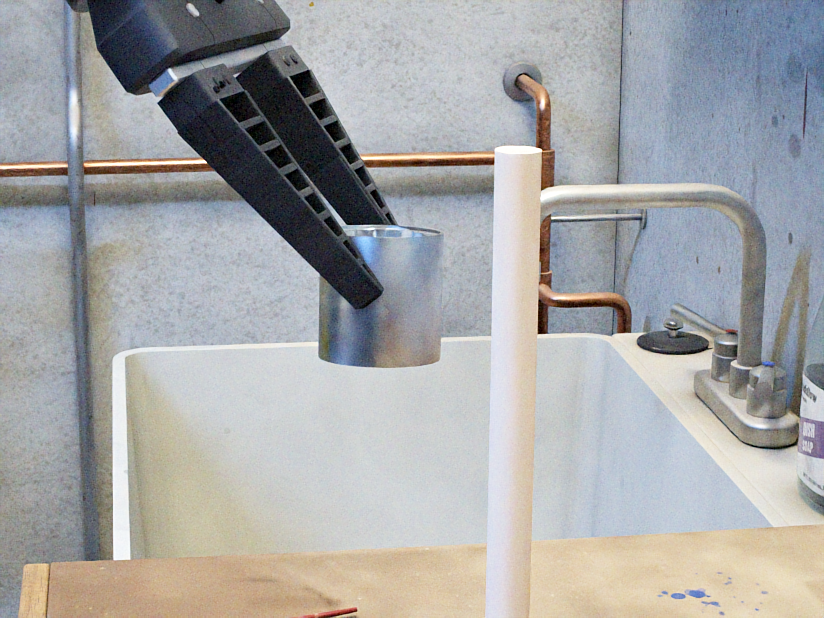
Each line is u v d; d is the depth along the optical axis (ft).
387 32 7.246
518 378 3.412
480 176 7.447
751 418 5.250
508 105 7.389
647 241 7.138
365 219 2.330
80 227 7.110
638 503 5.855
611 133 7.478
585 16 7.339
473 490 6.367
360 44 7.243
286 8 7.166
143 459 6.162
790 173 5.555
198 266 7.379
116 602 3.876
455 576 4.026
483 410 6.315
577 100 7.423
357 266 2.161
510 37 7.319
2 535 7.550
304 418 6.232
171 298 7.397
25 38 7.052
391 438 6.289
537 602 3.896
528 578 3.537
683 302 6.697
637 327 7.321
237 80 2.334
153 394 6.143
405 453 6.306
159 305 7.397
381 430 6.278
